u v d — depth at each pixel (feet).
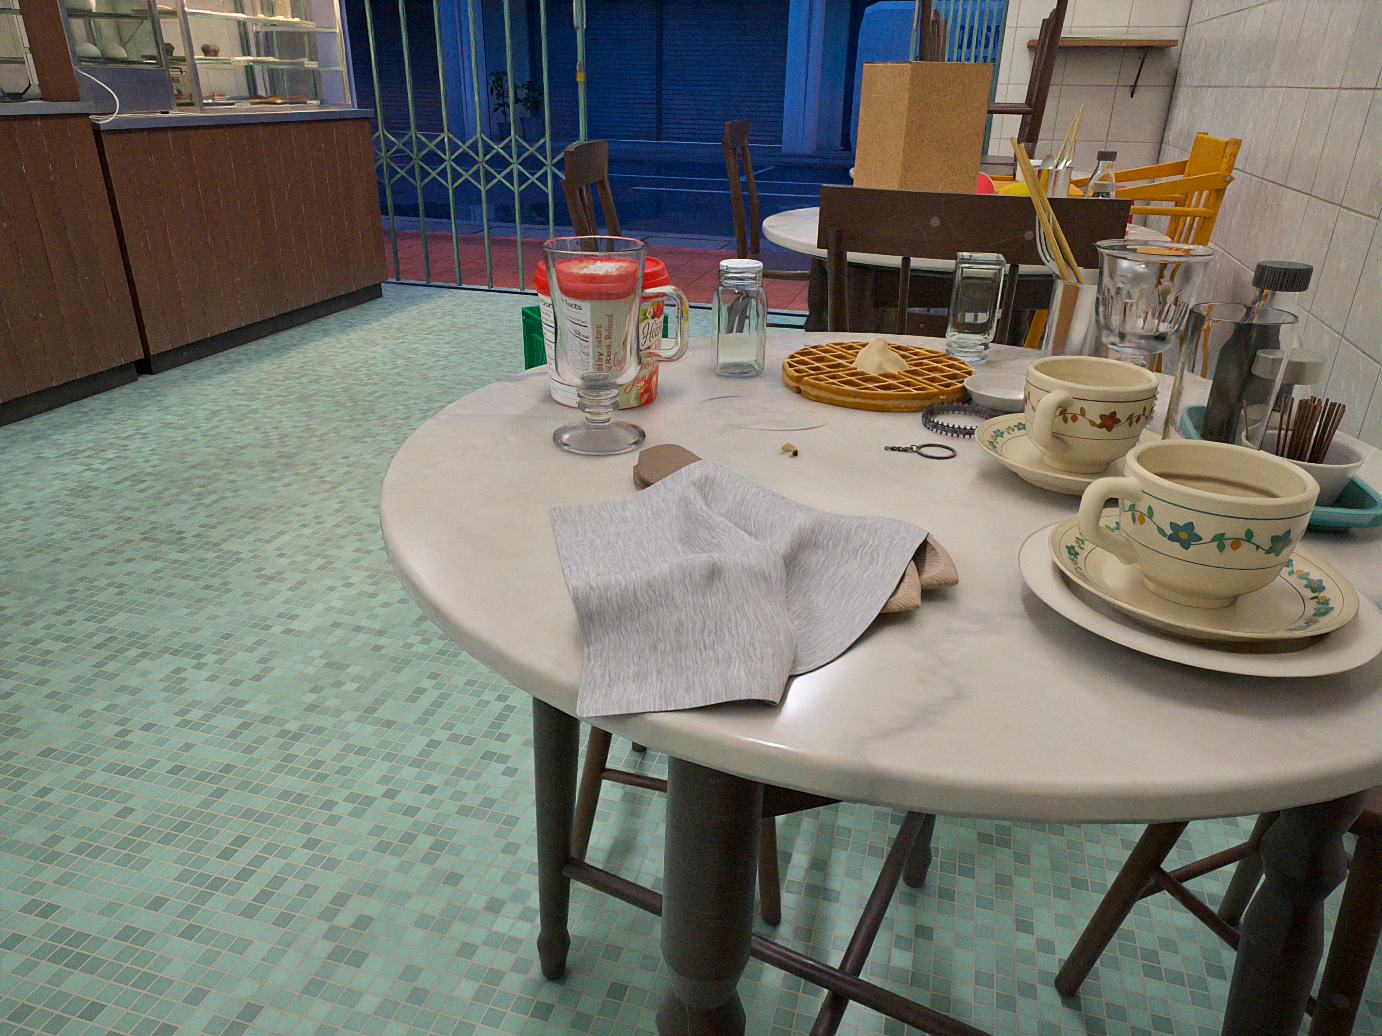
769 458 2.328
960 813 1.289
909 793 1.287
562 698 1.474
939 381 2.791
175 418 9.931
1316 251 6.228
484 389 2.803
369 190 14.666
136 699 5.505
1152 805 1.269
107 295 10.469
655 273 2.548
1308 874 2.215
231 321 12.262
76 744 5.134
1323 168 6.318
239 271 12.285
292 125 12.878
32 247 9.574
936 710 1.404
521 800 4.782
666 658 1.455
